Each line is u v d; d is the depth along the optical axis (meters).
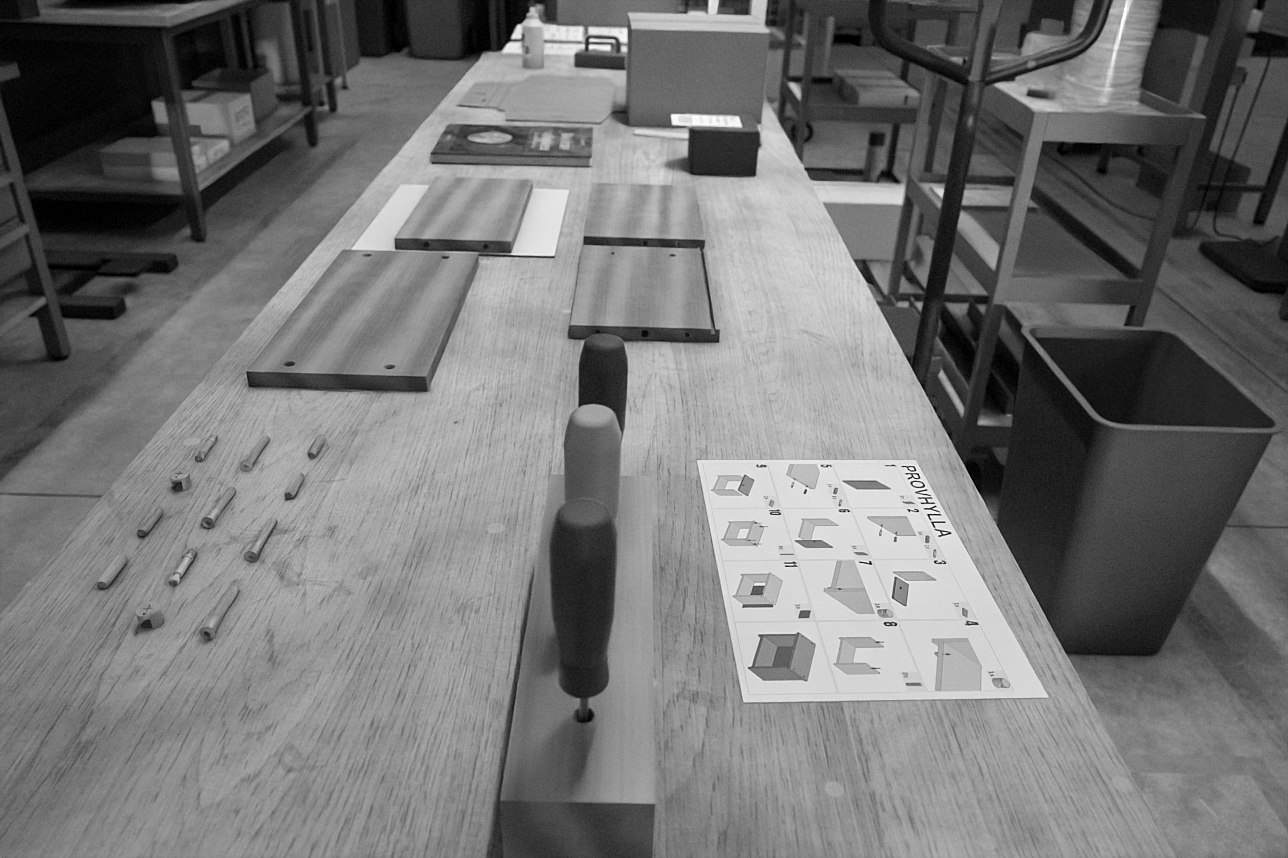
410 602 0.665
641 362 1.001
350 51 6.803
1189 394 1.865
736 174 1.626
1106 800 0.541
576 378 0.965
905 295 2.884
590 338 0.577
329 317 1.034
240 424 0.865
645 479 0.680
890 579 0.704
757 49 1.852
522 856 0.462
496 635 0.640
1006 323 2.769
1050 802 0.538
